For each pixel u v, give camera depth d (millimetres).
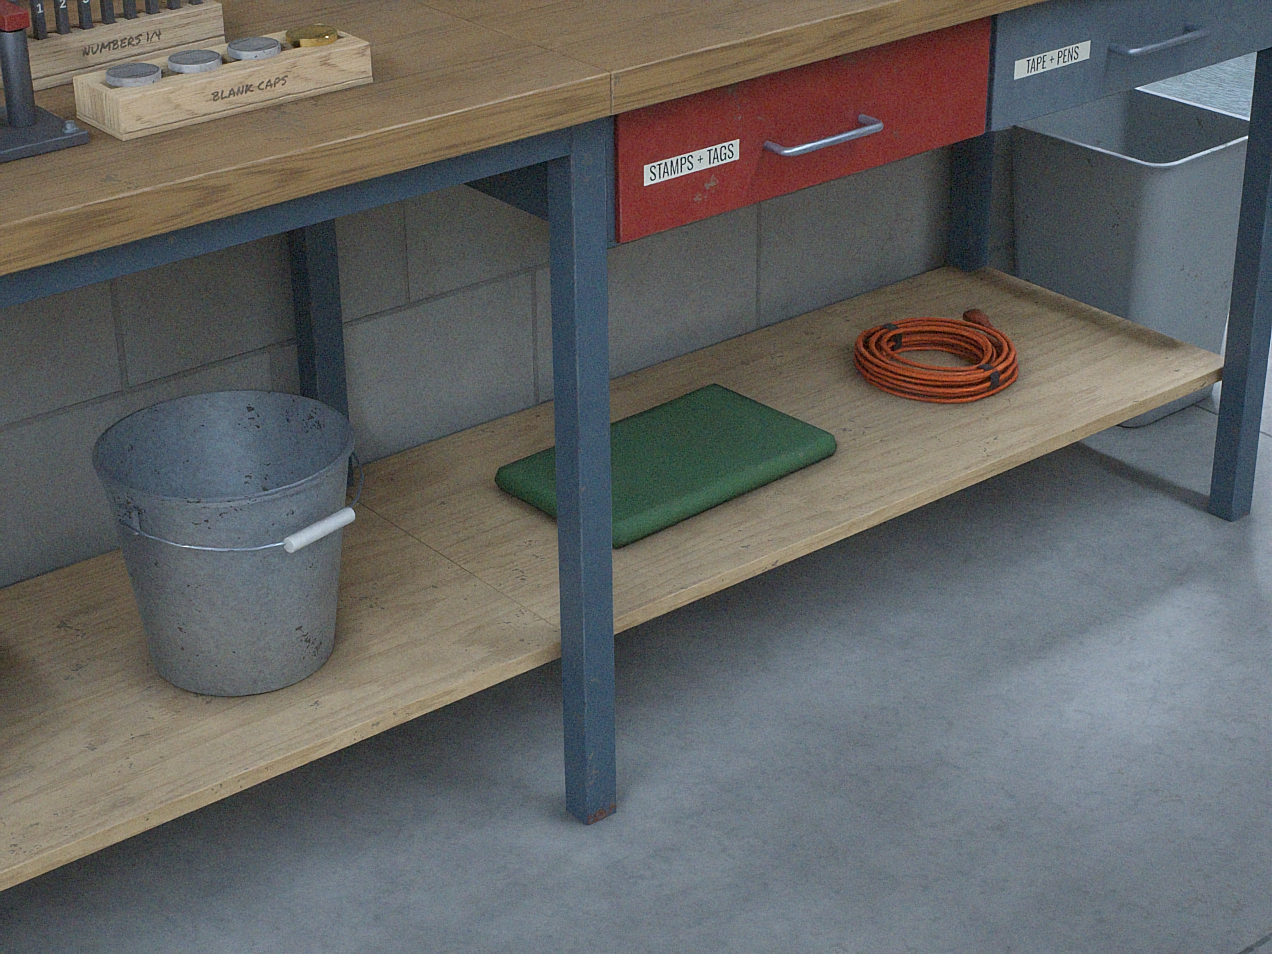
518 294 3220
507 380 3260
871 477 3063
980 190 3638
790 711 2980
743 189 2577
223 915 2621
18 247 2004
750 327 3526
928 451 3128
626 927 2594
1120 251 3568
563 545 2628
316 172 2169
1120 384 3309
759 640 3135
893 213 3639
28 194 2052
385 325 3095
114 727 2554
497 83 2319
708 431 3133
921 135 2727
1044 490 3511
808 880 2666
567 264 2465
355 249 3023
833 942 2567
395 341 3114
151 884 2673
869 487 3038
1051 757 2881
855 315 3538
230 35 2476
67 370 2818
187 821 2782
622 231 2487
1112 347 3423
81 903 2643
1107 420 3227
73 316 2798
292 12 2551
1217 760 2871
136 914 2624
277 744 2521
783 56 2489
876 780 2841
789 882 2663
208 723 2559
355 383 3096
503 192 2613
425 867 2696
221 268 2906
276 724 2555
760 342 3453
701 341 3471
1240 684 3025
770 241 3491
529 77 2335
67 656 2686
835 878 2669
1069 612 3191
